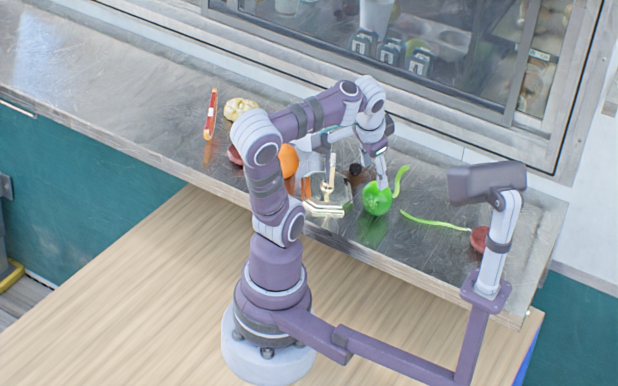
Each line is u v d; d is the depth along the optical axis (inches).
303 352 51.50
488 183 39.63
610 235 60.54
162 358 52.33
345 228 53.93
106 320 54.39
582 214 60.92
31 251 99.66
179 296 56.86
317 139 47.35
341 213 54.92
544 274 60.64
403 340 55.76
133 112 62.35
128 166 83.80
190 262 59.71
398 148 64.24
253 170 42.69
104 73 66.50
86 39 70.74
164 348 53.01
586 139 58.16
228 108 62.72
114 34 74.33
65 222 93.52
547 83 70.78
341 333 47.58
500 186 39.70
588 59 53.75
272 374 50.76
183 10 71.03
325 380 52.29
